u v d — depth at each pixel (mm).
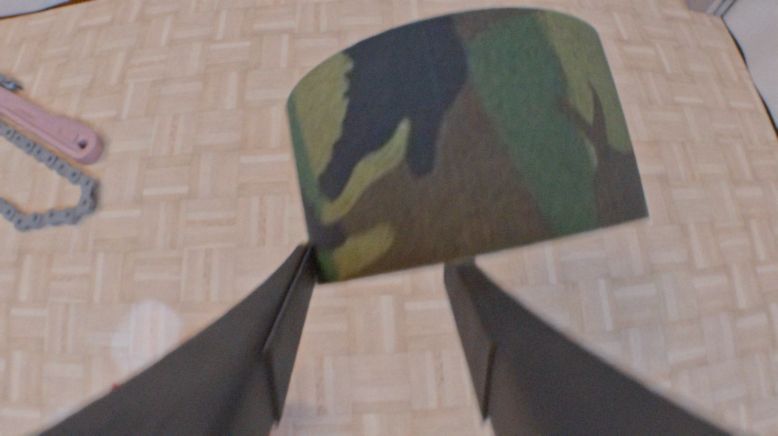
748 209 424
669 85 474
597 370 70
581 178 108
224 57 454
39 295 357
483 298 100
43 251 372
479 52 108
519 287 385
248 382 71
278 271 115
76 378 336
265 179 408
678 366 364
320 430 337
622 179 115
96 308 358
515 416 67
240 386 69
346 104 119
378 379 354
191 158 412
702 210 420
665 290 389
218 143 418
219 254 382
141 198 396
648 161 436
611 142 116
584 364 72
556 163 107
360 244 118
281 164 413
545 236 104
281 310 95
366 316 370
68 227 382
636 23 506
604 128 115
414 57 110
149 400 61
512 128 106
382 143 113
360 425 340
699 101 470
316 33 469
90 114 425
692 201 423
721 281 394
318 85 126
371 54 115
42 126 402
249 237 388
